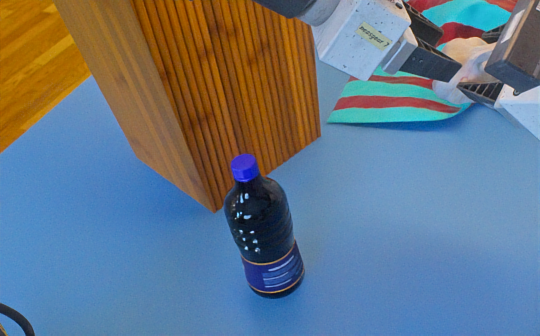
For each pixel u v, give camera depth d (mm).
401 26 496
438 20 923
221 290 740
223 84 750
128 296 761
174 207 858
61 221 882
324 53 507
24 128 2542
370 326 667
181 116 731
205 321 712
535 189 757
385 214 775
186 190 864
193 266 775
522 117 491
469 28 908
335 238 763
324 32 517
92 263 812
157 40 667
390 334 655
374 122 905
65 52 2940
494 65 423
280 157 869
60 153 999
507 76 426
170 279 767
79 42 824
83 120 1054
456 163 814
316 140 901
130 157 957
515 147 814
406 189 798
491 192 767
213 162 793
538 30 417
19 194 944
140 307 745
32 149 1022
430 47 540
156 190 890
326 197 816
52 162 986
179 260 786
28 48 3043
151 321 727
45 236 866
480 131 849
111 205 886
